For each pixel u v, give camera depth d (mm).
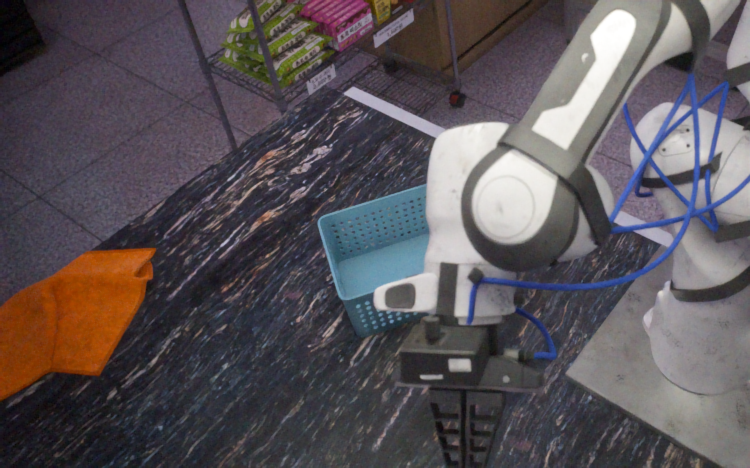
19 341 1189
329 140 1513
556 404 1089
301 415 1088
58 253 2542
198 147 2906
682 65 734
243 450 1052
